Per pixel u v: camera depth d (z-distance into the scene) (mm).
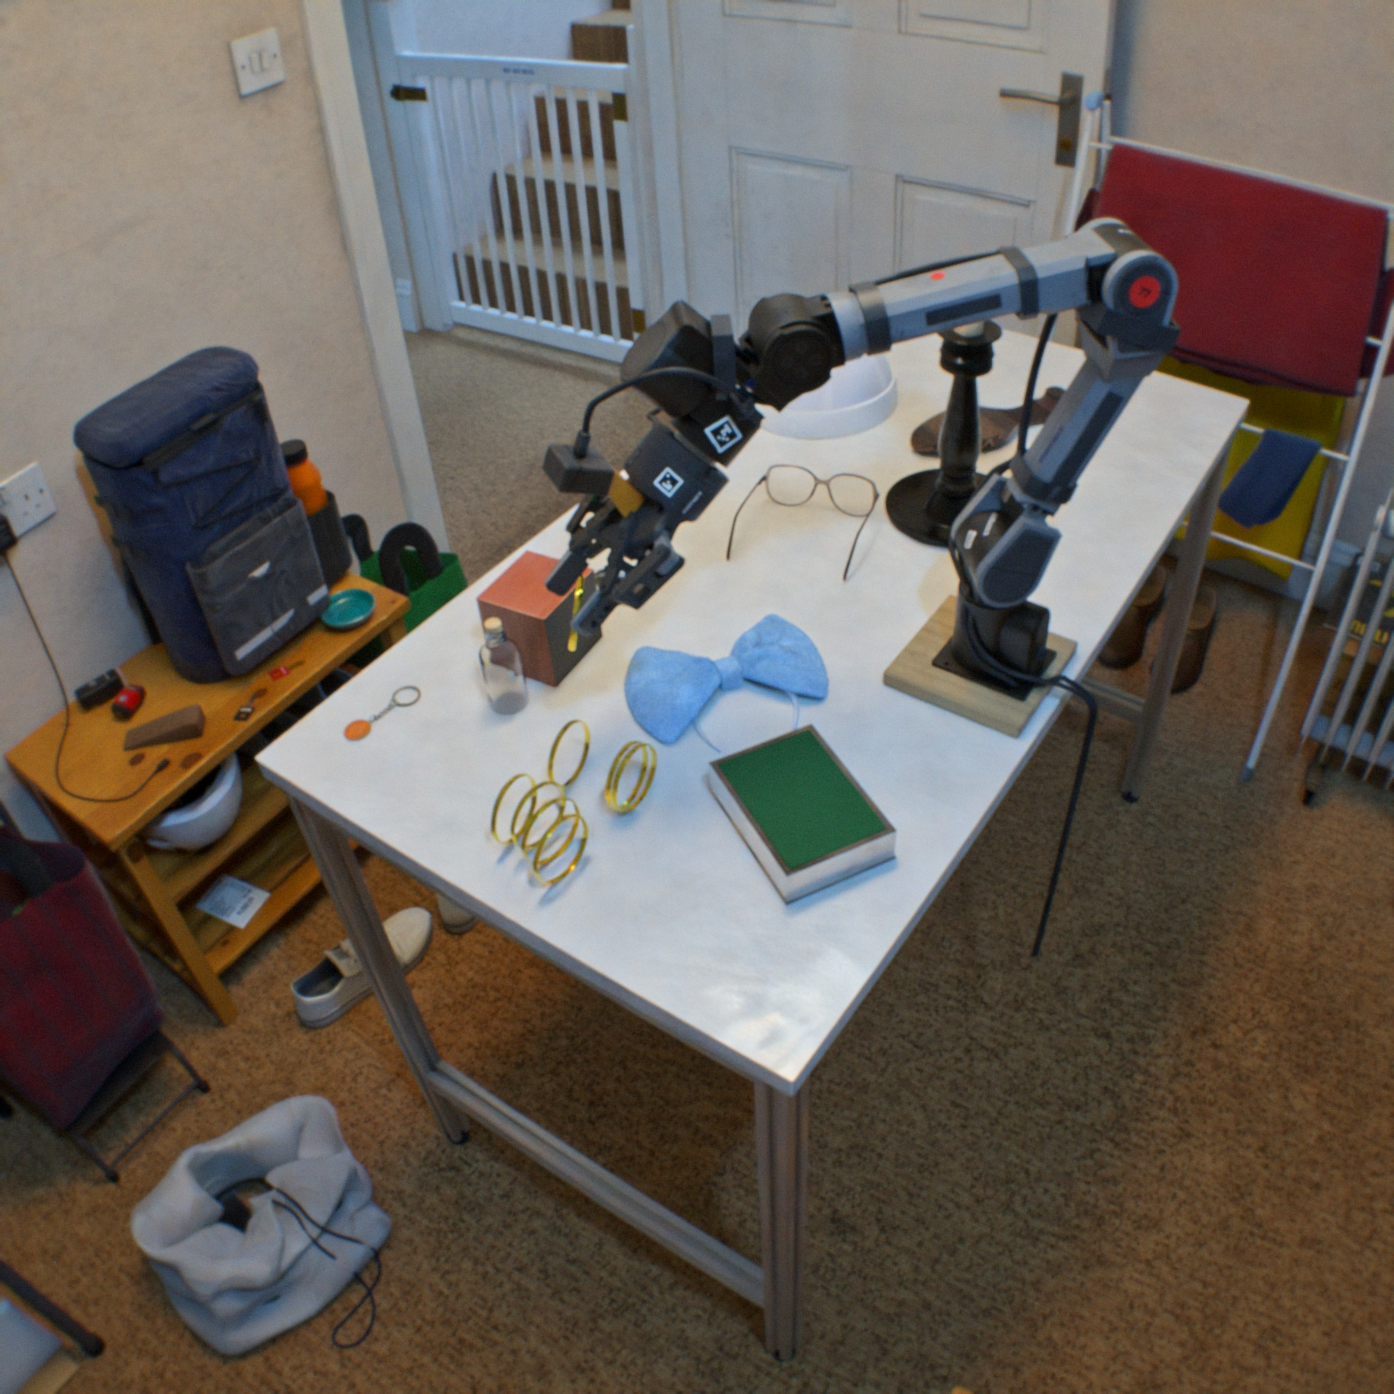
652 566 919
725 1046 884
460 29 3296
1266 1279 1433
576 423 3161
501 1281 1511
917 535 1324
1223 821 2038
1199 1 1868
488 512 2866
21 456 1513
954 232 2285
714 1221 1567
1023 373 1620
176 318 1648
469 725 1150
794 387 896
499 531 2803
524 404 3258
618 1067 1756
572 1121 1692
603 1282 1507
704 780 1082
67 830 1723
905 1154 1626
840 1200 1580
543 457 3040
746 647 1183
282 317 1815
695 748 1112
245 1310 1407
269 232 1726
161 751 1609
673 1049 1775
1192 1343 1381
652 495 926
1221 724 2215
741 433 925
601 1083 1737
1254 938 1850
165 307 1624
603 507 1010
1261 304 1771
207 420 1490
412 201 3366
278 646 1712
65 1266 1511
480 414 3233
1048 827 2055
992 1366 1389
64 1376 1381
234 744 1629
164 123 1493
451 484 2972
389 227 3475
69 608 1673
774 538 1350
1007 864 2001
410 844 1041
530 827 975
